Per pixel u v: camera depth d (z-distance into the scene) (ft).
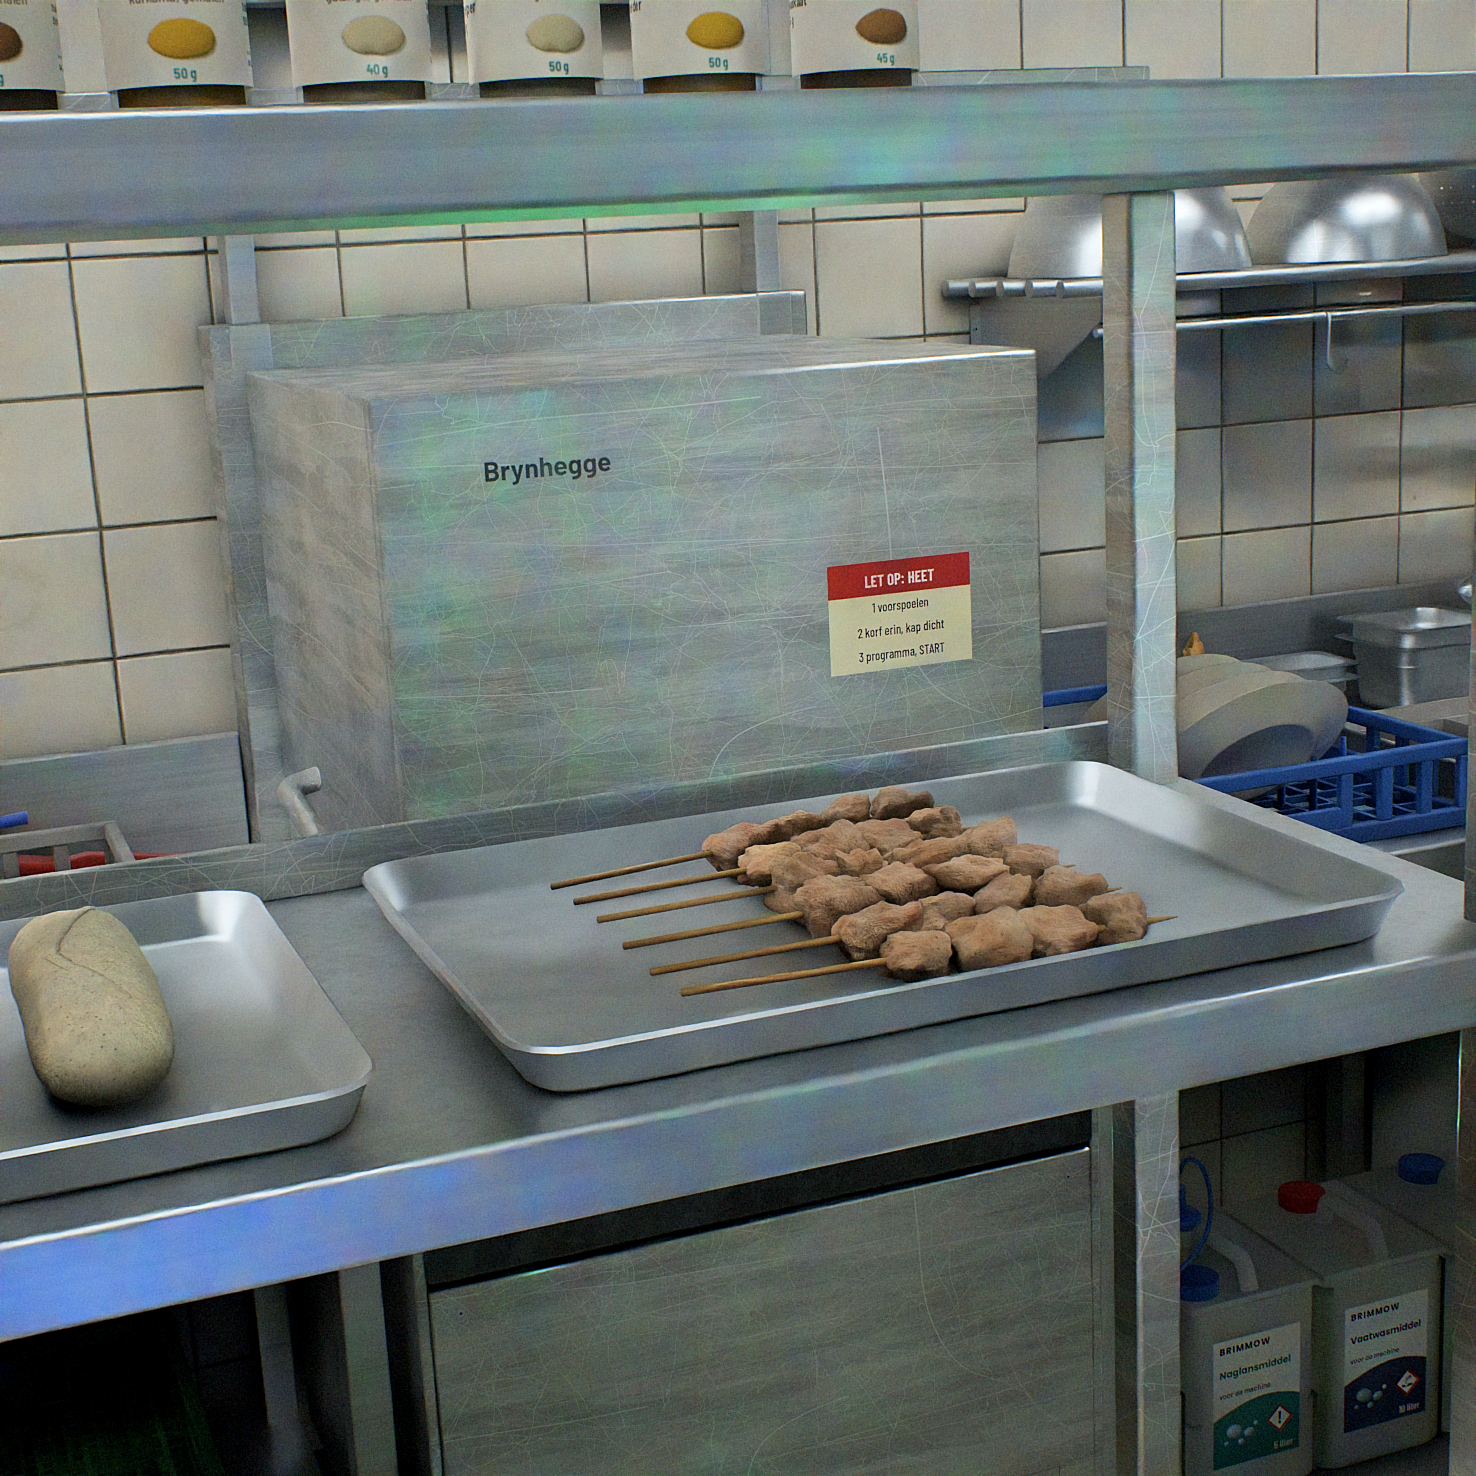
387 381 6.895
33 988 2.330
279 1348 8.785
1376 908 2.572
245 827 8.530
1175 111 2.204
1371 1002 2.516
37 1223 2.025
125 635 8.297
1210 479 9.931
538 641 6.458
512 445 6.316
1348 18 9.738
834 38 2.426
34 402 8.020
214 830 8.488
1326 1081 10.845
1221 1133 10.675
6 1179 2.042
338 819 7.395
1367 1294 8.955
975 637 6.993
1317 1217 9.323
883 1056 2.325
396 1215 2.123
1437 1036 10.055
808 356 7.068
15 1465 7.917
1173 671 3.336
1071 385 9.579
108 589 8.249
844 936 2.562
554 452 6.366
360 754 6.895
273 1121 2.122
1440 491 10.414
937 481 6.838
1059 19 9.226
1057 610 9.769
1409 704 9.821
